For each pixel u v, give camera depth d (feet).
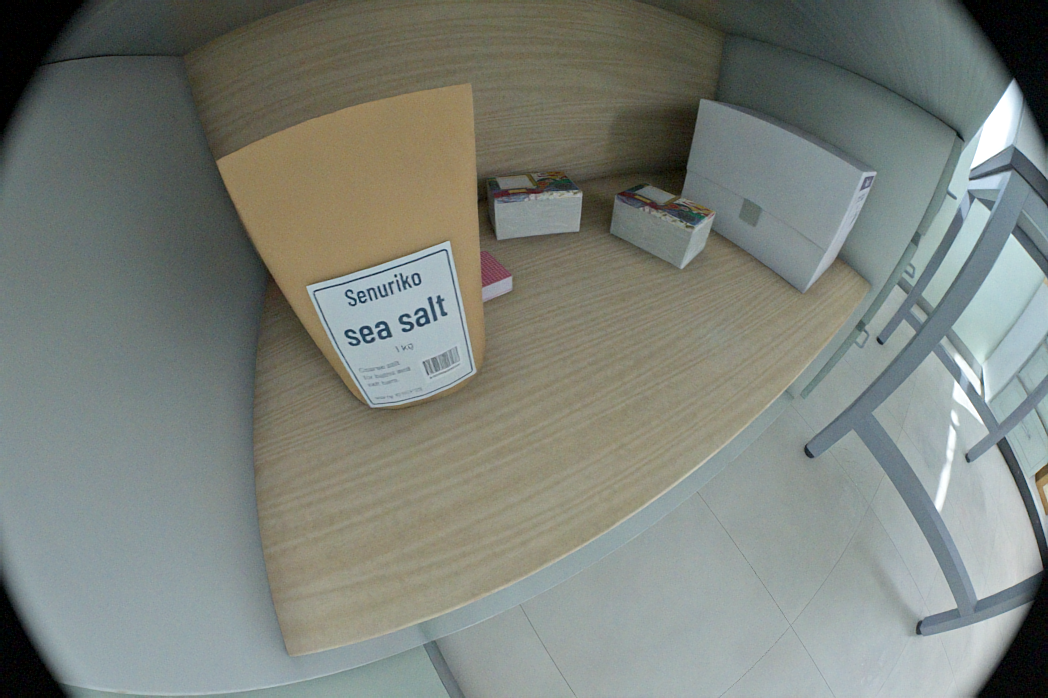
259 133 0.918
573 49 1.251
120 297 0.355
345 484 0.743
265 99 0.833
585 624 1.639
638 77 1.492
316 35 0.751
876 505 1.778
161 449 0.404
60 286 0.178
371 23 0.822
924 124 0.563
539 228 1.412
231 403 0.759
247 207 0.420
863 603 1.273
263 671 0.346
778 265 1.280
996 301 1.752
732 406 0.865
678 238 1.208
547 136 1.598
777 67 1.211
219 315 0.816
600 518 0.695
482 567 0.631
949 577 0.691
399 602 0.571
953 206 2.208
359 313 0.592
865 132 0.948
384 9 0.796
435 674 1.245
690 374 0.944
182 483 0.433
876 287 1.302
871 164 1.017
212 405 0.654
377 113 0.421
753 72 1.384
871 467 2.023
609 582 1.807
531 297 1.169
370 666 0.812
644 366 0.968
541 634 1.610
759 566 1.727
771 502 2.021
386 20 0.839
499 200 1.272
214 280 0.819
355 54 0.896
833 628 1.244
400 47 0.960
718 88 1.698
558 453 0.803
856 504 1.842
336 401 0.903
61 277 0.179
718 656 1.371
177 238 0.605
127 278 0.381
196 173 0.718
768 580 1.645
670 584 1.755
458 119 0.484
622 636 1.567
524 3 0.985
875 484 1.906
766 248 1.301
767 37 1.017
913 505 1.183
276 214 0.448
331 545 0.640
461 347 0.766
